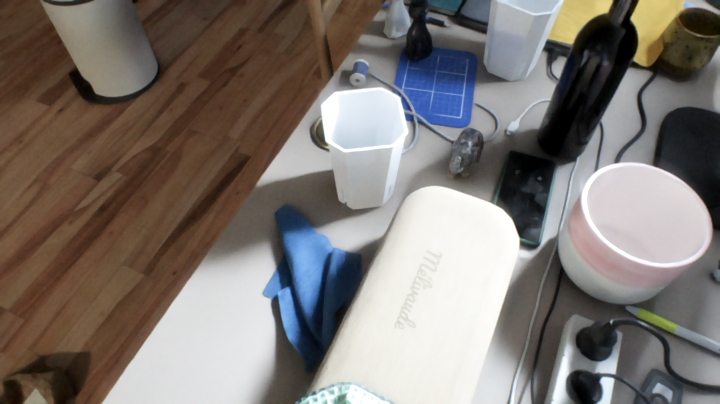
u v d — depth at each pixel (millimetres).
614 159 803
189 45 2090
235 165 1744
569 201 761
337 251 695
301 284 674
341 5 2225
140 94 1937
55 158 1770
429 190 654
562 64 925
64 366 1372
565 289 683
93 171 1736
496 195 757
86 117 1875
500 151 815
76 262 1545
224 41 2101
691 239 622
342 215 752
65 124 1857
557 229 734
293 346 644
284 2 2241
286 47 2076
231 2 2245
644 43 925
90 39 1707
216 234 1594
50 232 1605
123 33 1754
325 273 690
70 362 1378
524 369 625
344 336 550
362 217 749
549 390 598
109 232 1602
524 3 879
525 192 758
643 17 962
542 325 656
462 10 975
